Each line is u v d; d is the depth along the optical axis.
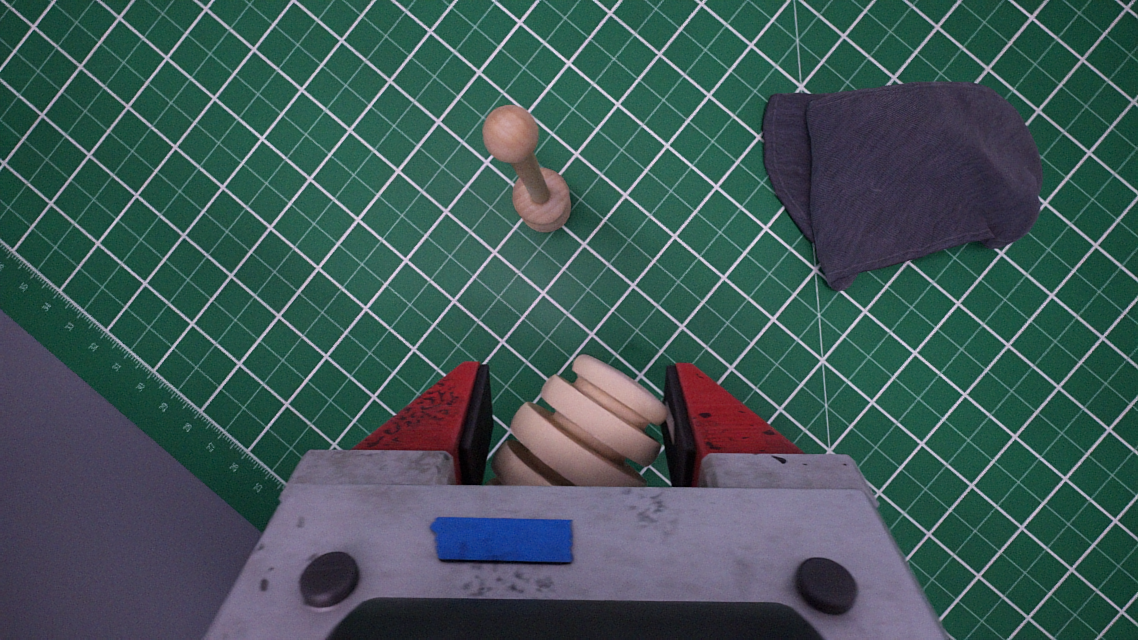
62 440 0.246
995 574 0.233
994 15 0.229
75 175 0.241
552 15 0.234
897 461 0.233
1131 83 0.228
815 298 0.233
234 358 0.240
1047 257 0.230
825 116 0.211
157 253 0.240
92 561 0.246
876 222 0.215
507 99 0.235
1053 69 0.228
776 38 0.231
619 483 0.113
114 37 0.239
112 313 0.241
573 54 0.234
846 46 0.231
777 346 0.233
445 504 0.075
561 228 0.235
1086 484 0.231
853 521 0.072
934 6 0.229
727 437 0.106
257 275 0.239
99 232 0.241
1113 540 0.231
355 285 0.238
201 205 0.239
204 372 0.241
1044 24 0.228
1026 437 0.231
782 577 0.066
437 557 0.068
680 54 0.233
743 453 0.102
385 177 0.237
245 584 0.065
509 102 0.235
